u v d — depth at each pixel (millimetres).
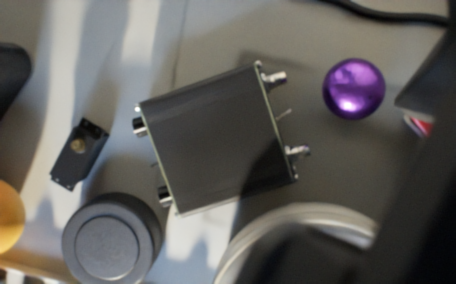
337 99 329
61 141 391
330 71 337
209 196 347
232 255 334
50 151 393
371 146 370
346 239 52
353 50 361
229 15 364
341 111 334
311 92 368
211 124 339
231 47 368
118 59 377
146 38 372
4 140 395
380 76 329
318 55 363
